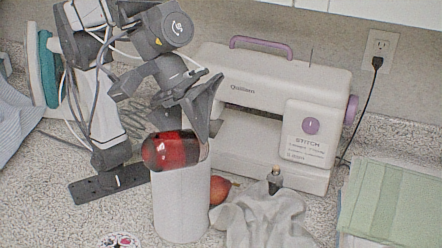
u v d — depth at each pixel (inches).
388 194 41.08
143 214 47.80
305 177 49.11
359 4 35.20
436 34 47.97
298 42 52.48
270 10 51.28
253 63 47.36
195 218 43.99
